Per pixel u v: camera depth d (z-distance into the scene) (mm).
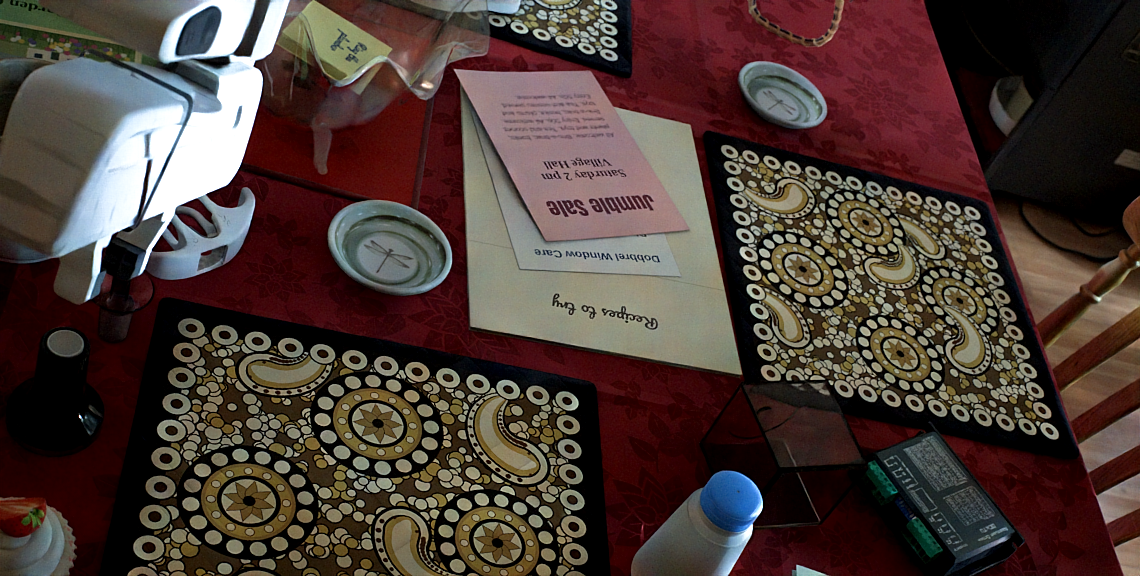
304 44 1090
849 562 1025
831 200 1321
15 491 835
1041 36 2670
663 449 1037
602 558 945
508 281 1095
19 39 1067
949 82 1559
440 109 1217
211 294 989
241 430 915
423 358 1010
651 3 1455
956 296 1286
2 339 904
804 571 996
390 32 1261
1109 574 1111
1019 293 1323
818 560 1016
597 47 1359
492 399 1008
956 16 3122
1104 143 2713
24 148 600
